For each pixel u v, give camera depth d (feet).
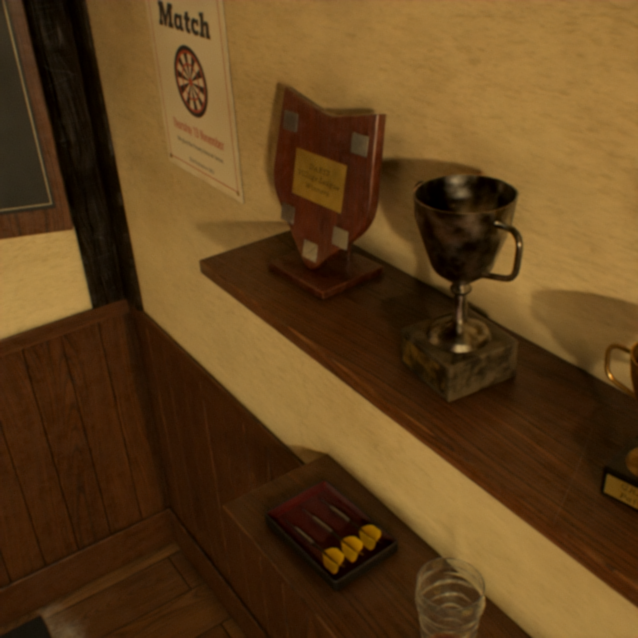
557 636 3.496
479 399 2.721
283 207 3.572
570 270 2.738
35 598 7.967
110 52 5.637
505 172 2.841
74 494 7.774
